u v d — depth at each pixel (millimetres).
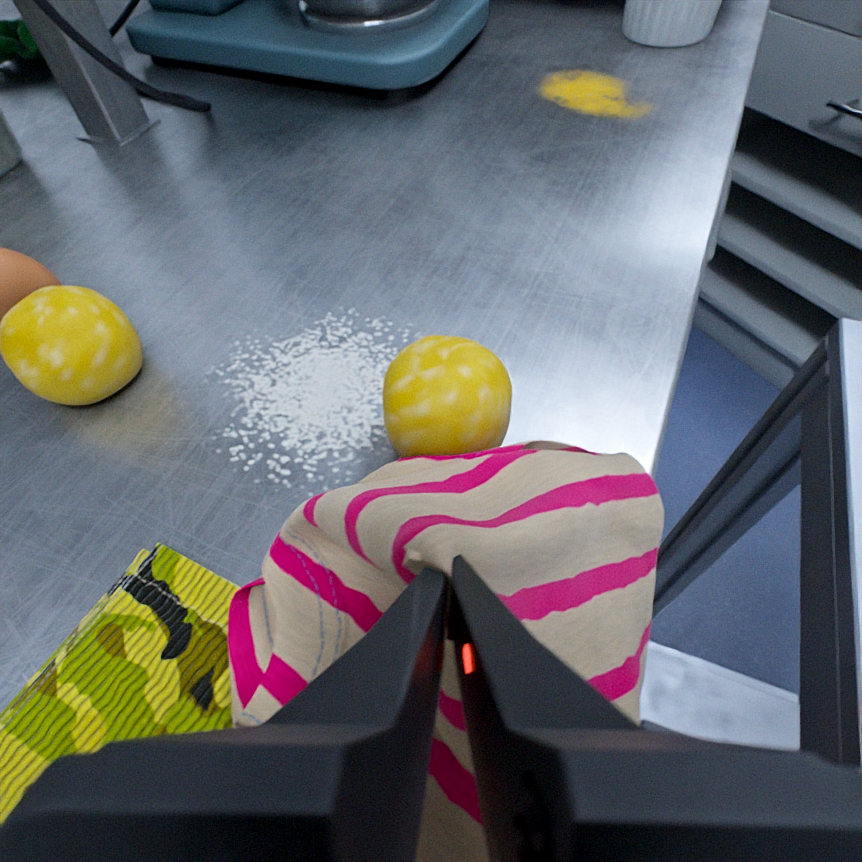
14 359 260
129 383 300
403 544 123
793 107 1011
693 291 318
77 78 423
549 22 567
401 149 431
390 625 90
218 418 282
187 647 209
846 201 1103
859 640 236
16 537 248
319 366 299
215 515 249
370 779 56
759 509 470
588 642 180
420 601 98
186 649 208
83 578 234
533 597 159
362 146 437
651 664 885
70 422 286
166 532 245
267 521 245
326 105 483
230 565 234
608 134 427
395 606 96
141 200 408
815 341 1288
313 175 416
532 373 288
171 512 251
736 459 468
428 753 95
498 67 510
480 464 209
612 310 312
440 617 103
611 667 187
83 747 191
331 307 327
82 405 292
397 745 69
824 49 929
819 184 1142
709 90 461
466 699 98
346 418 277
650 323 305
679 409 1359
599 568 203
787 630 1043
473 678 89
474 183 397
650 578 239
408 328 313
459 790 172
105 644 211
